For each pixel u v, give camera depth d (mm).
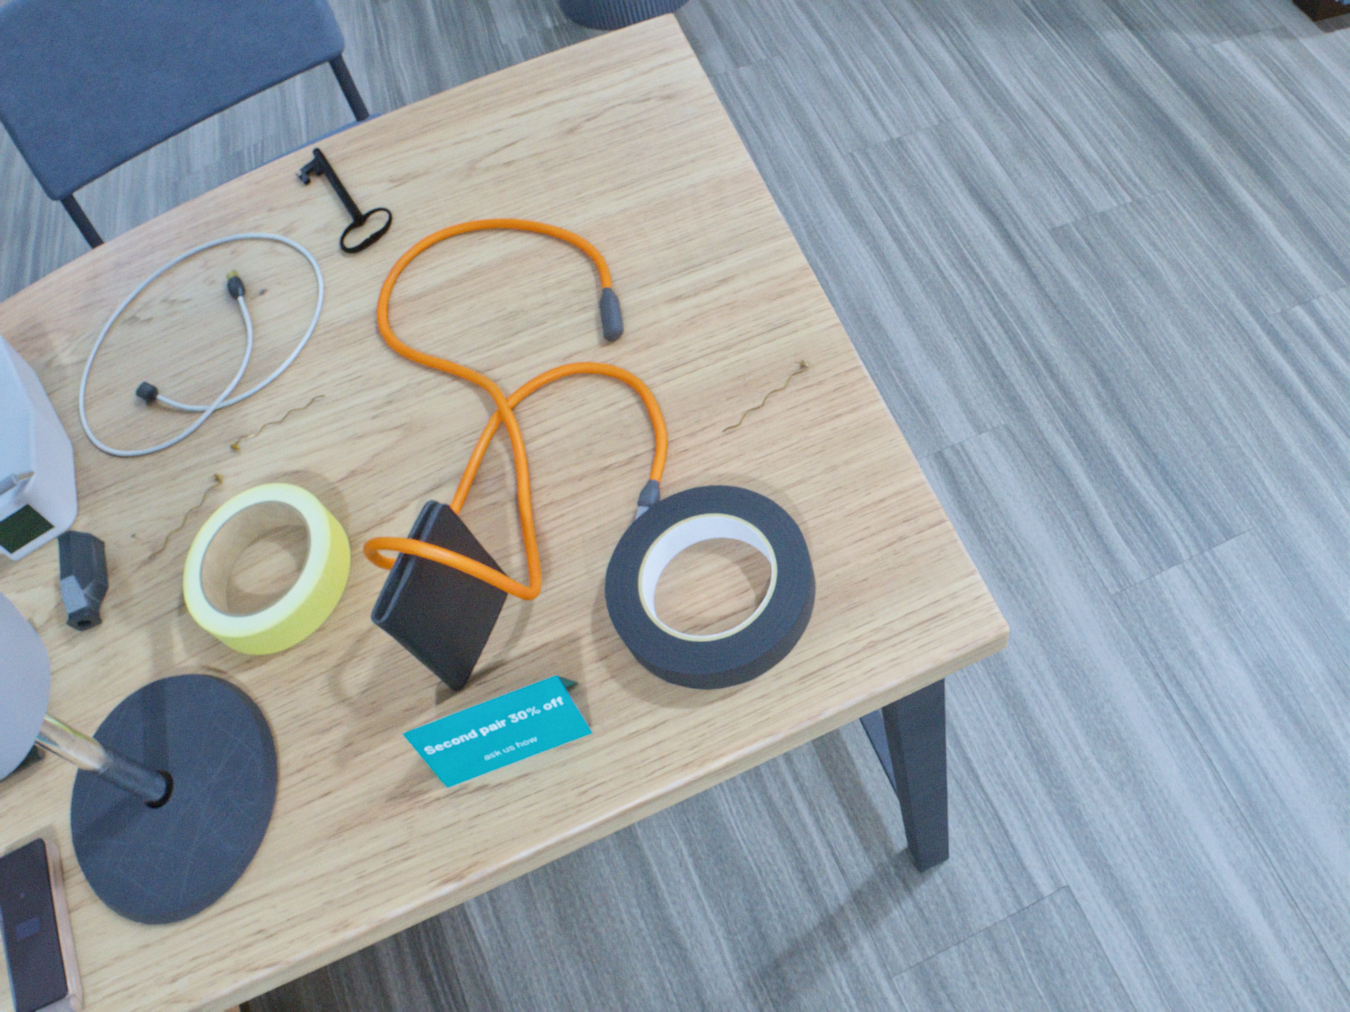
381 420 680
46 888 506
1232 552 1546
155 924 517
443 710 596
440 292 731
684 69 850
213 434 667
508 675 609
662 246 761
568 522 656
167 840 530
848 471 686
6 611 389
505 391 696
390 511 650
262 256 739
